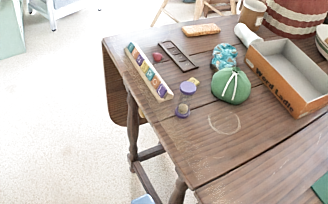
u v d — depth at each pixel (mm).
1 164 1106
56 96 1482
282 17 796
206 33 768
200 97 582
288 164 480
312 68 656
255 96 608
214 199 416
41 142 1245
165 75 620
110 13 2247
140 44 697
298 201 423
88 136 1320
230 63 648
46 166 1155
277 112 579
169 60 666
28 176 1097
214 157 476
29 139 1244
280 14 802
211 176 447
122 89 907
